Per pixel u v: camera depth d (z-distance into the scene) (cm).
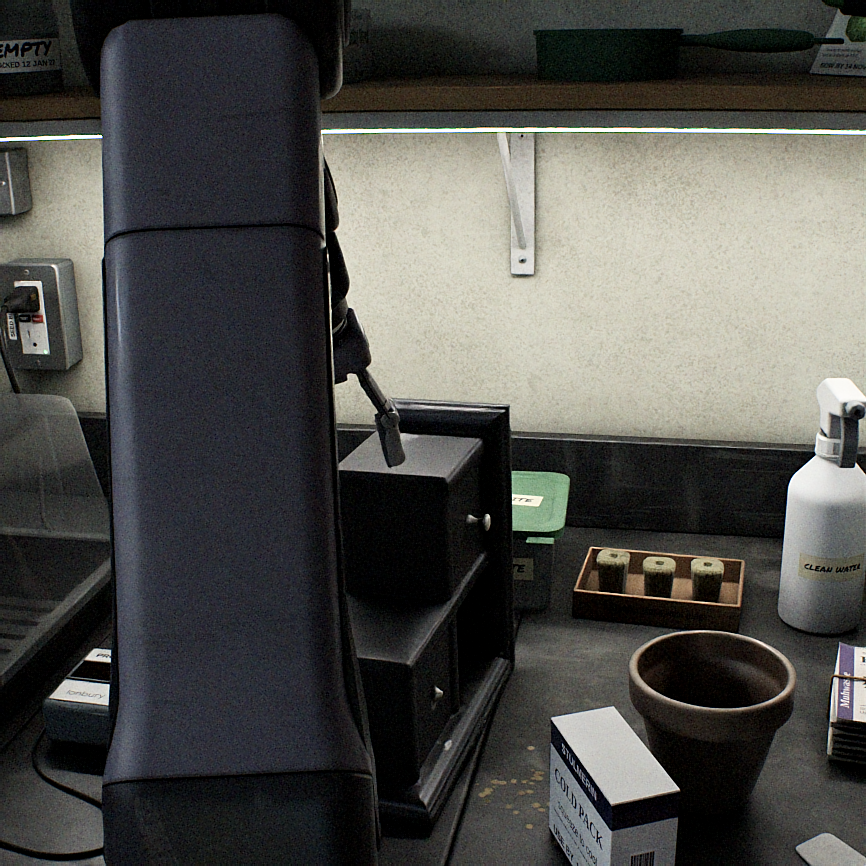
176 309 32.1
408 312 128.6
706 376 124.0
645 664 84.6
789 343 121.0
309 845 30.7
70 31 126.3
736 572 114.8
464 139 121.4
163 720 31.2
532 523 109.2
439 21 118.1
